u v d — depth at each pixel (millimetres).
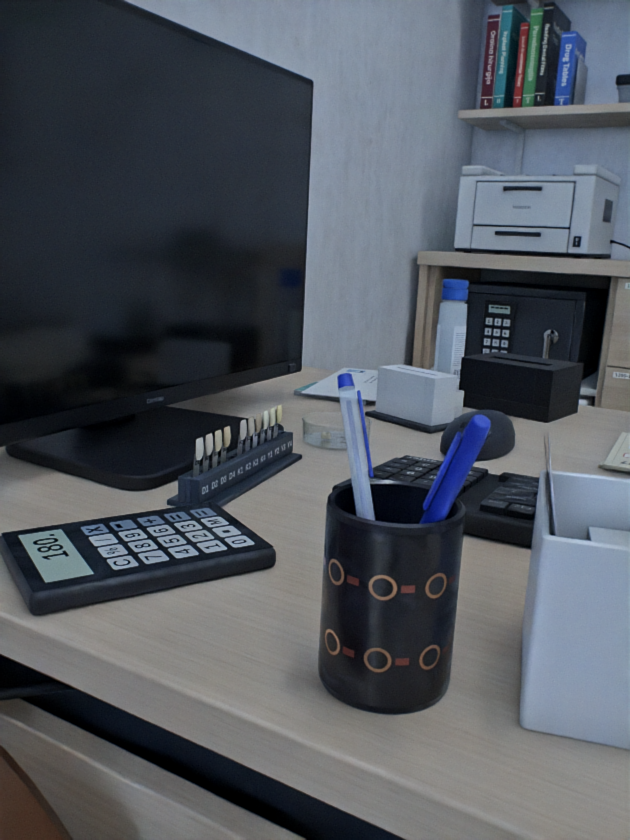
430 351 2237
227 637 382
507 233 2029
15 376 561
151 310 681
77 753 421
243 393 981
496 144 2425
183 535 474
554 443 799
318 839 399
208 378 773
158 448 665
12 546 446
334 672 332
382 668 320
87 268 607
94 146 594
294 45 1539
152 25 629
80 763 420
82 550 445
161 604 413
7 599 411
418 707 327
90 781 418
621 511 385
